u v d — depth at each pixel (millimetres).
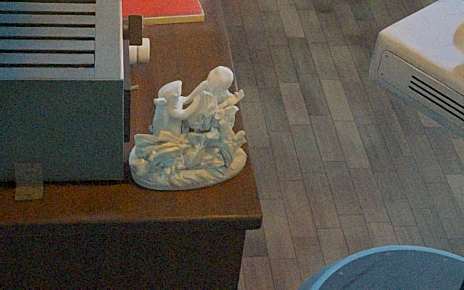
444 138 2411
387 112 2481
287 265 1977
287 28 2786
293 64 2626
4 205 874
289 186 2190
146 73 1078
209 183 920
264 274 1949
